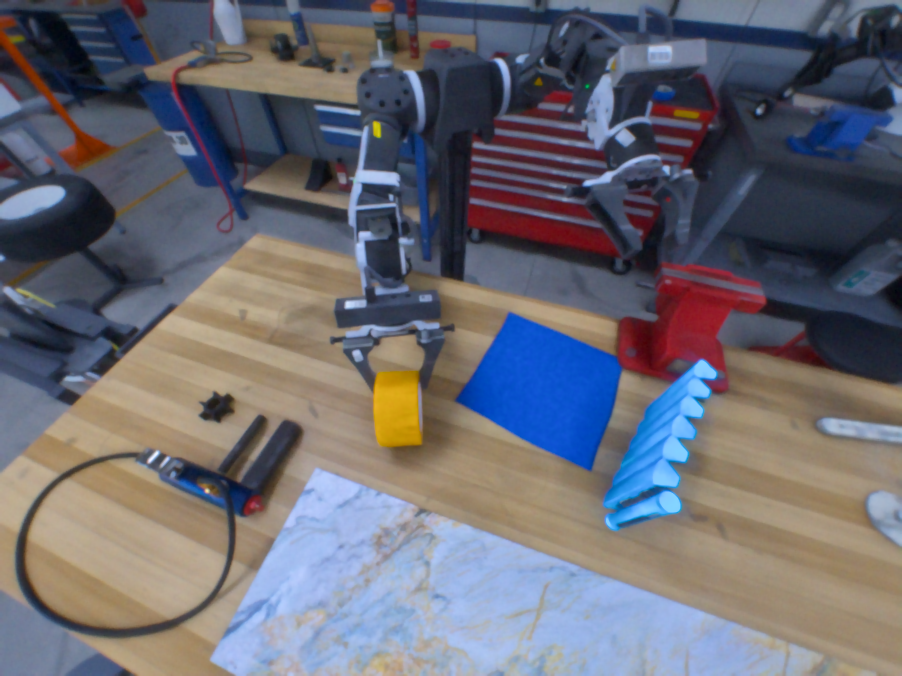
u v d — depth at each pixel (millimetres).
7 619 1080
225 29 1879
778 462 509
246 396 577
